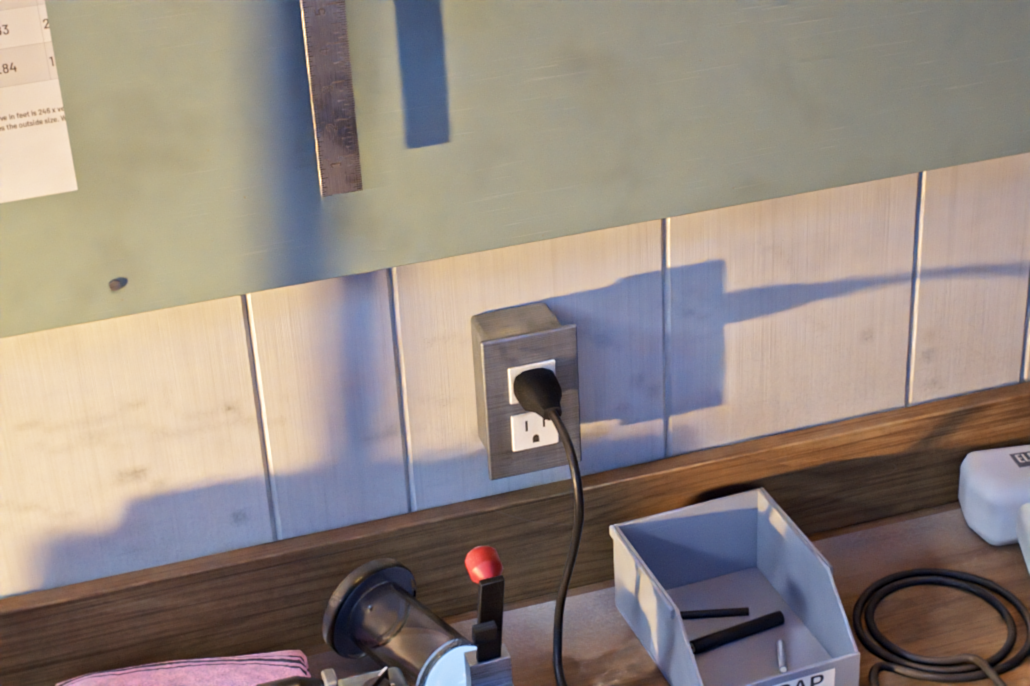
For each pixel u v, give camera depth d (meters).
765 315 1.449
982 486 1.491
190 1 1.184
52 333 1.283
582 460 1.460
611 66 1.290
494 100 1.276
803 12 1.314
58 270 1.240
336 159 1.228
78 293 1.251
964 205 1.457
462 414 1.409
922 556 1.500
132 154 1.218
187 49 1.198
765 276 1.432
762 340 1.459
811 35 1.324
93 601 1.361
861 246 1.446
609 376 1.432
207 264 1.269
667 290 1.415
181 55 1.198
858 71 1.349
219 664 1.338
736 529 1.467
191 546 1.392
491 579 1.201
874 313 1.478
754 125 1.344
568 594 1.479
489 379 1.339
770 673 1.380
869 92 1.359
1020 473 1.493
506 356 1.334
